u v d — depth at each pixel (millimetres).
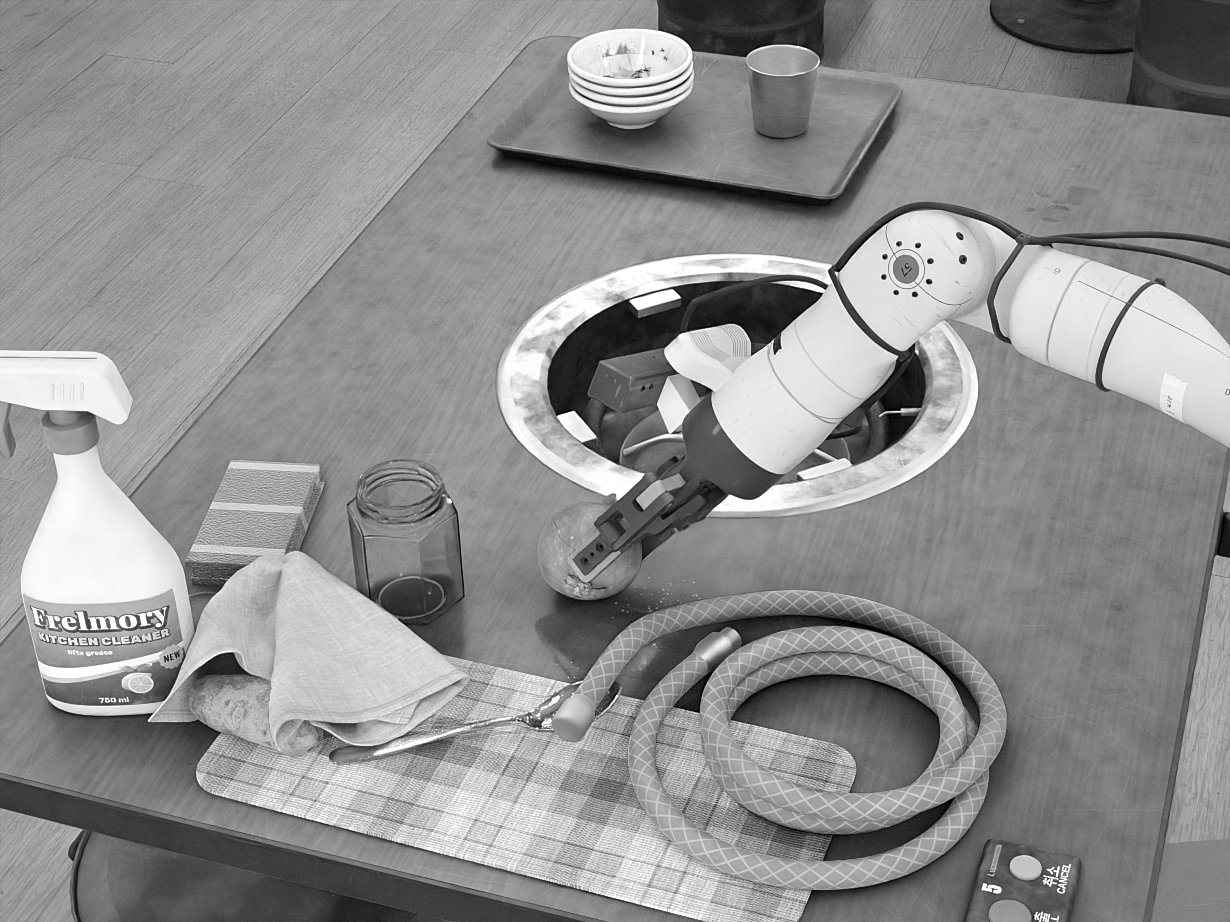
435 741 1364
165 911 1621
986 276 1308
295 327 1805
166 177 3591
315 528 1570
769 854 1284
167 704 1375
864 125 2086
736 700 1380
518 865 1281
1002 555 1524
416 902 1288
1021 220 1929
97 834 1702
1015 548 1530
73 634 1359
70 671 1378
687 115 2113
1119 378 1250
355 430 1675
